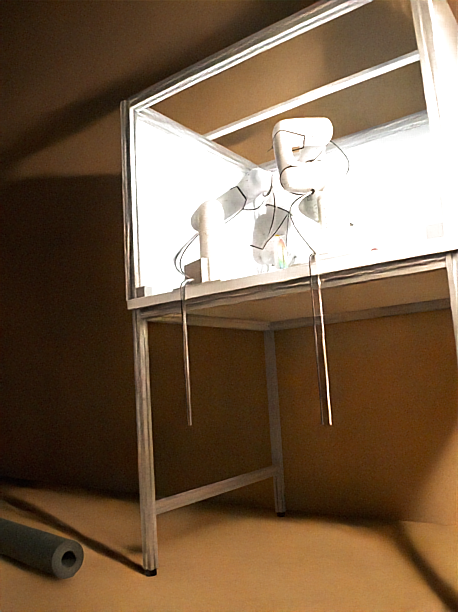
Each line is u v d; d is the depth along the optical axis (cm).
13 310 385.4
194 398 274.4
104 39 342.6
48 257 362.6
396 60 167.5
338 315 215.2
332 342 229.2
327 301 180.8
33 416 361.2
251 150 262.8
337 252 133.7
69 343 341.6
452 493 194.6
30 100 392.8
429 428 201.7
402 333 210.8
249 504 249.4
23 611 137.9
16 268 386.8
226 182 229.4
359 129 227.8
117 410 309.5
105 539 204.9
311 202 161.6
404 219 205.9
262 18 264.0
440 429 199.1
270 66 259.0
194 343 276.9
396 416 209.9
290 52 252.3
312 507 229.4
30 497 296.3
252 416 251.8
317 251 134.9
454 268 114.8
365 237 215.1
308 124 151.7
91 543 200.2
